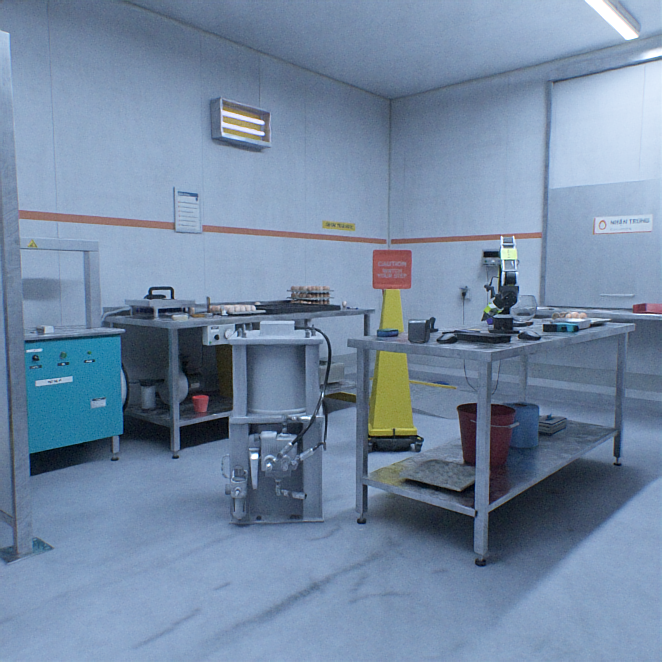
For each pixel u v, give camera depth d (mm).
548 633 1940
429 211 6267
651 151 4878
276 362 2761
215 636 1916
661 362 4929
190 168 4681
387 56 5233
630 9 4333
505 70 5590
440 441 4158
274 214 5360
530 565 2390
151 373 4537
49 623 1990
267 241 5318
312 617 2021
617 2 4157
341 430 4442
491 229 5825
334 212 5949
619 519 2847
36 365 3301
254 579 2270
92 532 2683
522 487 2655
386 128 6485
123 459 3737
